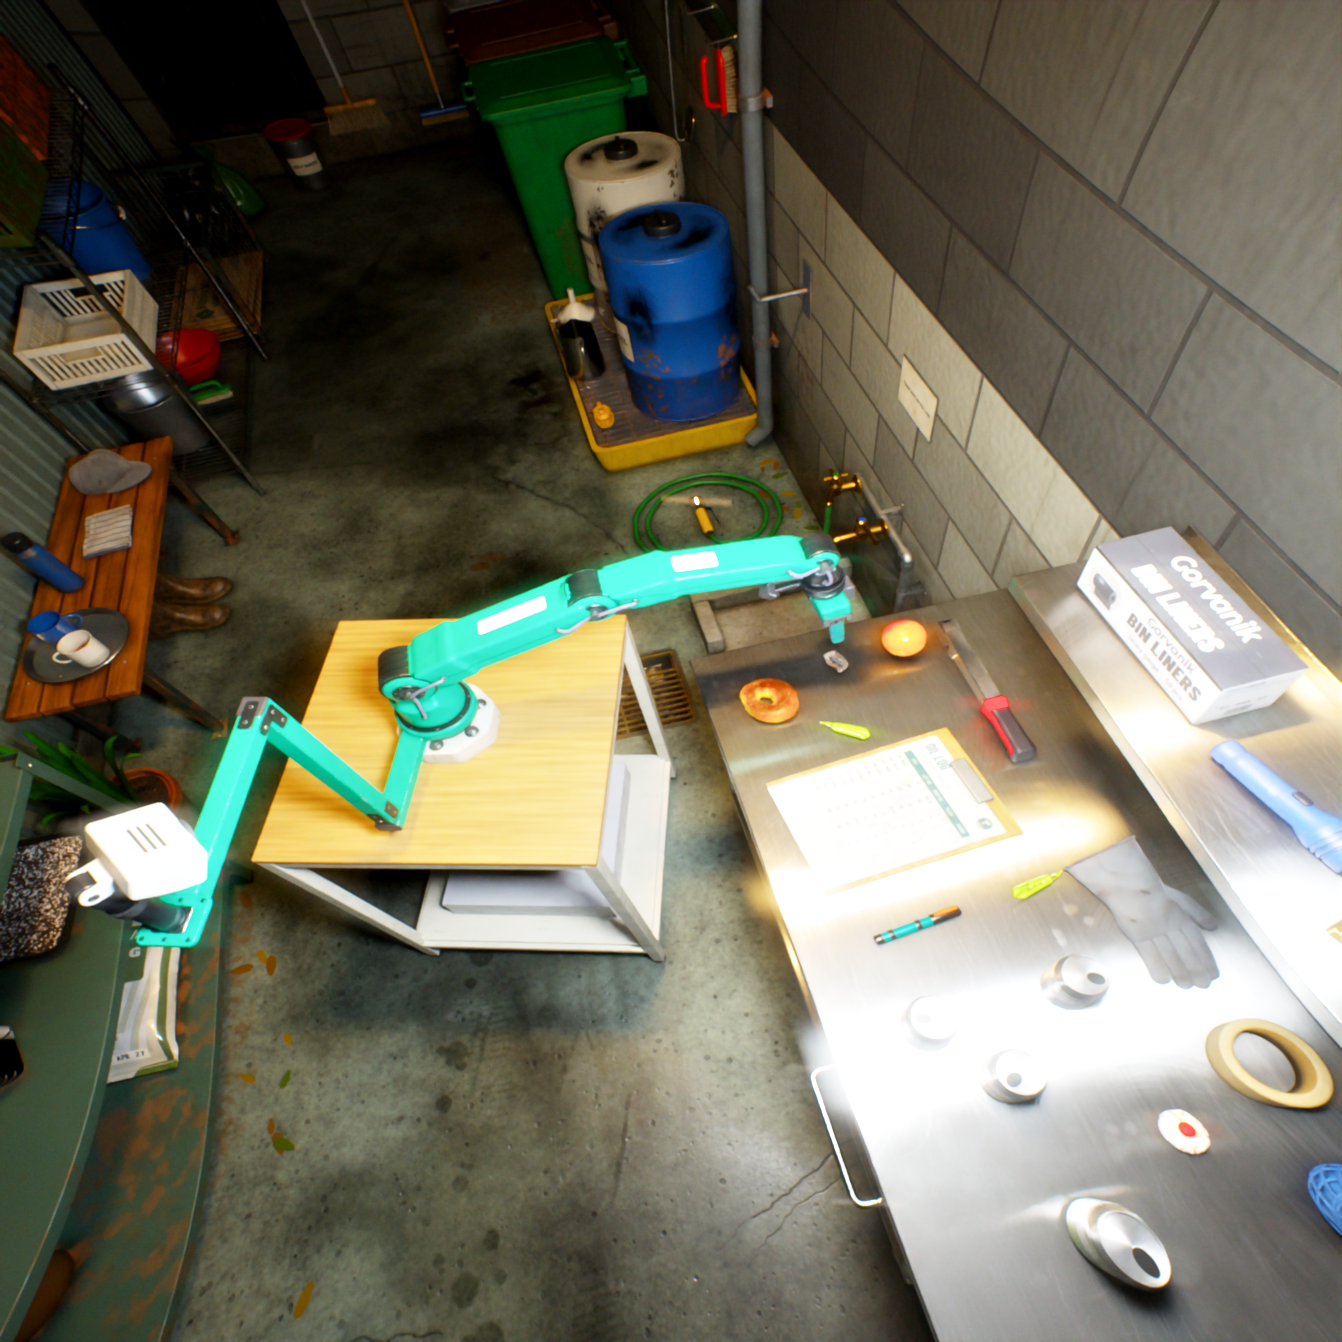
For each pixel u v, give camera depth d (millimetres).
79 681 2322
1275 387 906
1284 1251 1057
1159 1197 1081
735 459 3170
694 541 2953
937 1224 1084
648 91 3496
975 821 1377
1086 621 1060
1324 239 829
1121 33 1016
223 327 4006
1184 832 908
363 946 2245
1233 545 1033
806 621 2654
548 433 3389
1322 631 944
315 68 4696
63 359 2797
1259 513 977
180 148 4697
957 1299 1048
